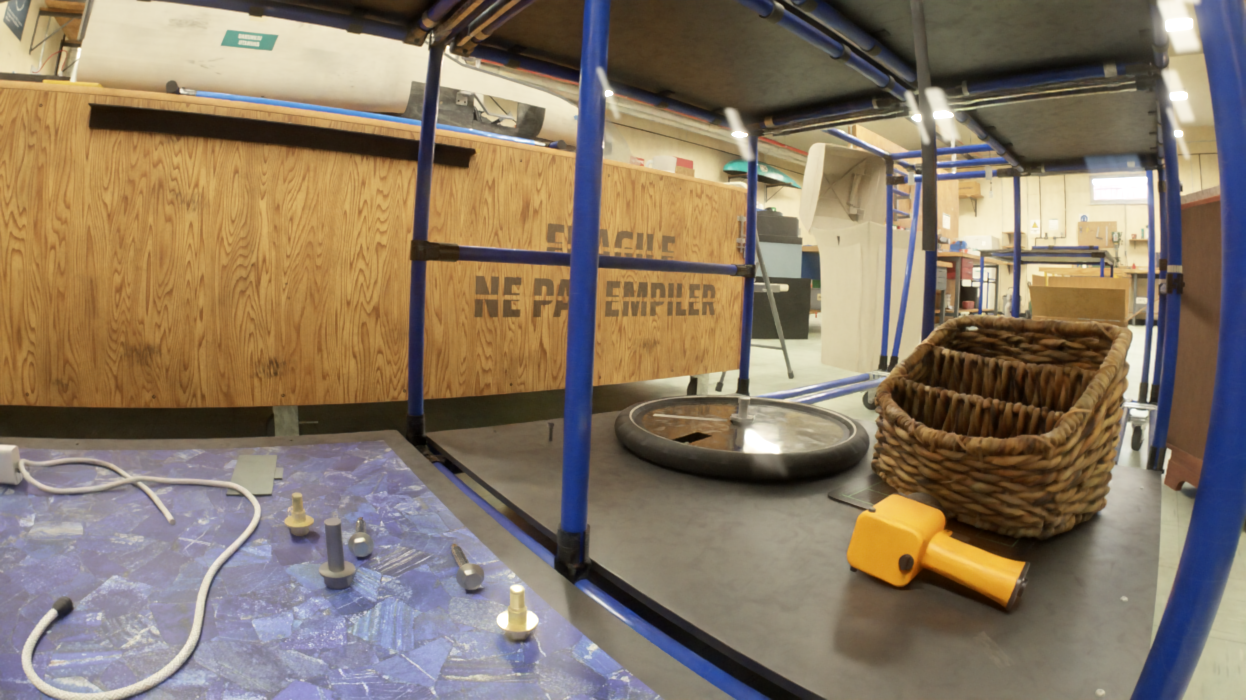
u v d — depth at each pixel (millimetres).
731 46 988
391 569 495
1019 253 1612
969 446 598
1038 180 8440
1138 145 1153
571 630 424
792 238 4464
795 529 635
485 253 1028
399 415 1640
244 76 1296
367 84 1439
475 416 1710
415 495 692
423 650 374
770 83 1168
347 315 1266
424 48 1493
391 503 656
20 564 315
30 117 796
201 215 1054
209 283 1069
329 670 327
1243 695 273
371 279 1301
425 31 885
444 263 1416
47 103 818
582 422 544
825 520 658
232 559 450
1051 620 366
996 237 8904
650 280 1835
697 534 628
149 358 983
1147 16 572
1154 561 410
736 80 1169
